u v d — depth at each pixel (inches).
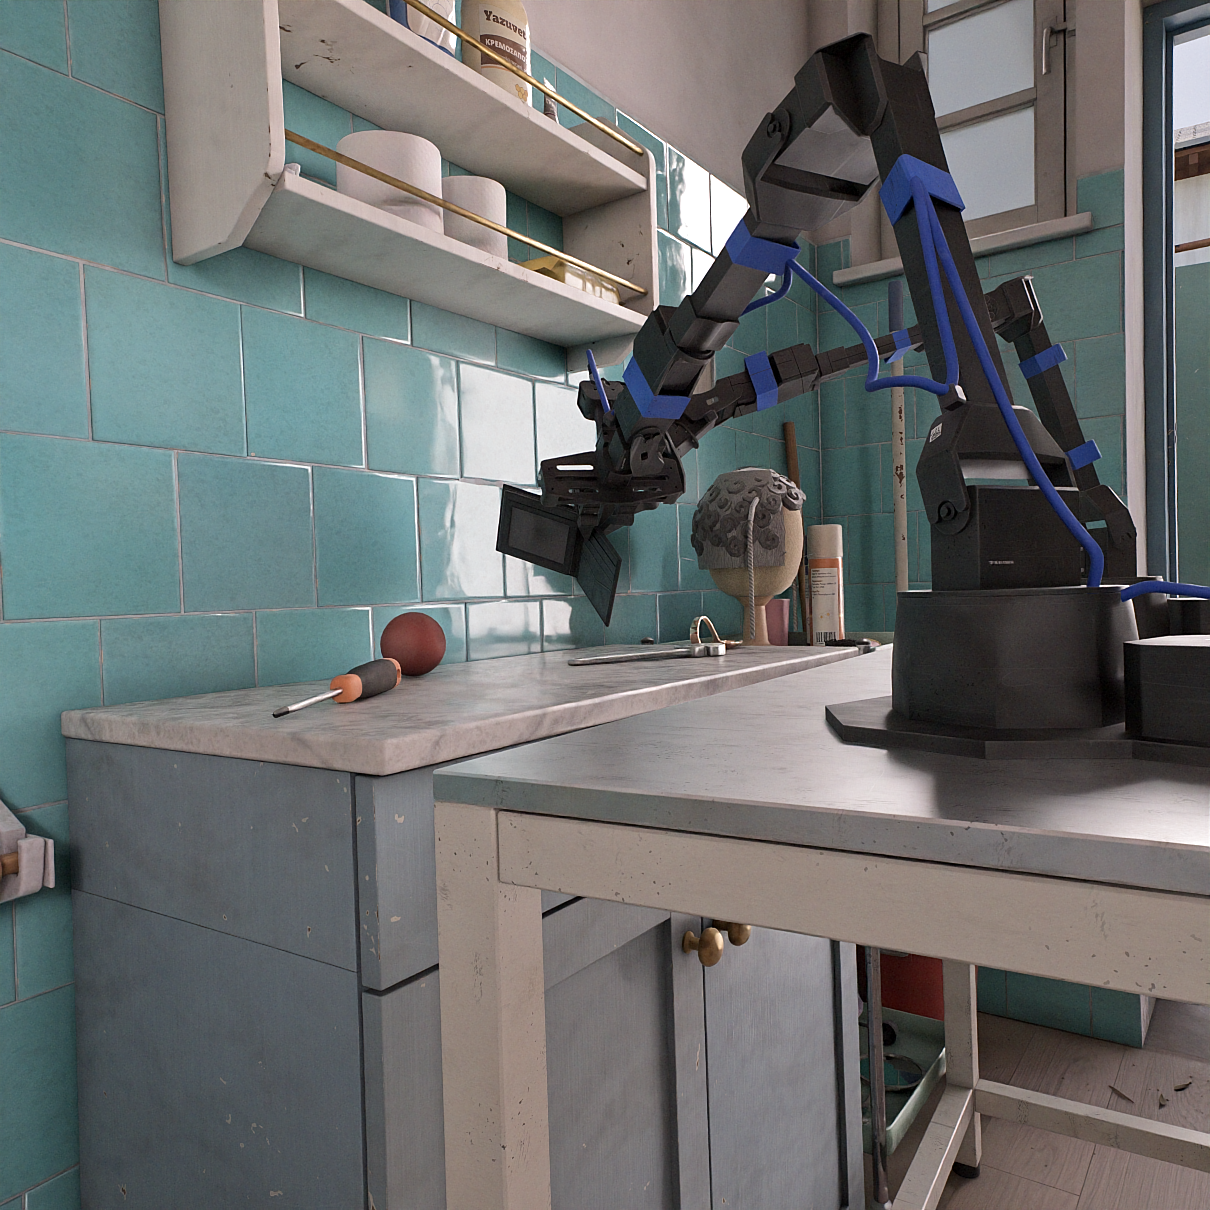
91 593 32.43
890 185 23.63
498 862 18.55
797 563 57.10
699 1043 35.62
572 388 54.90
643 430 35.07
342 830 23.57
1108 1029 73.50
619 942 31.42
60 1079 31.52
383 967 23.14
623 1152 31.99
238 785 25.98
